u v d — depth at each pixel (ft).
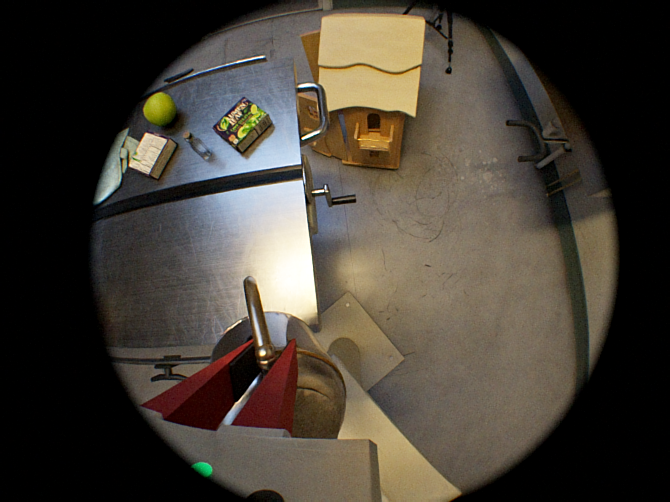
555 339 3.872
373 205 4.195
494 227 4.146
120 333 1.229
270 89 1.441
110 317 1.240
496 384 3.779
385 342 3.842
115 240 1.307
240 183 1.544
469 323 3.922
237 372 0.365
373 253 4.080
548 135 3.059
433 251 4.086
